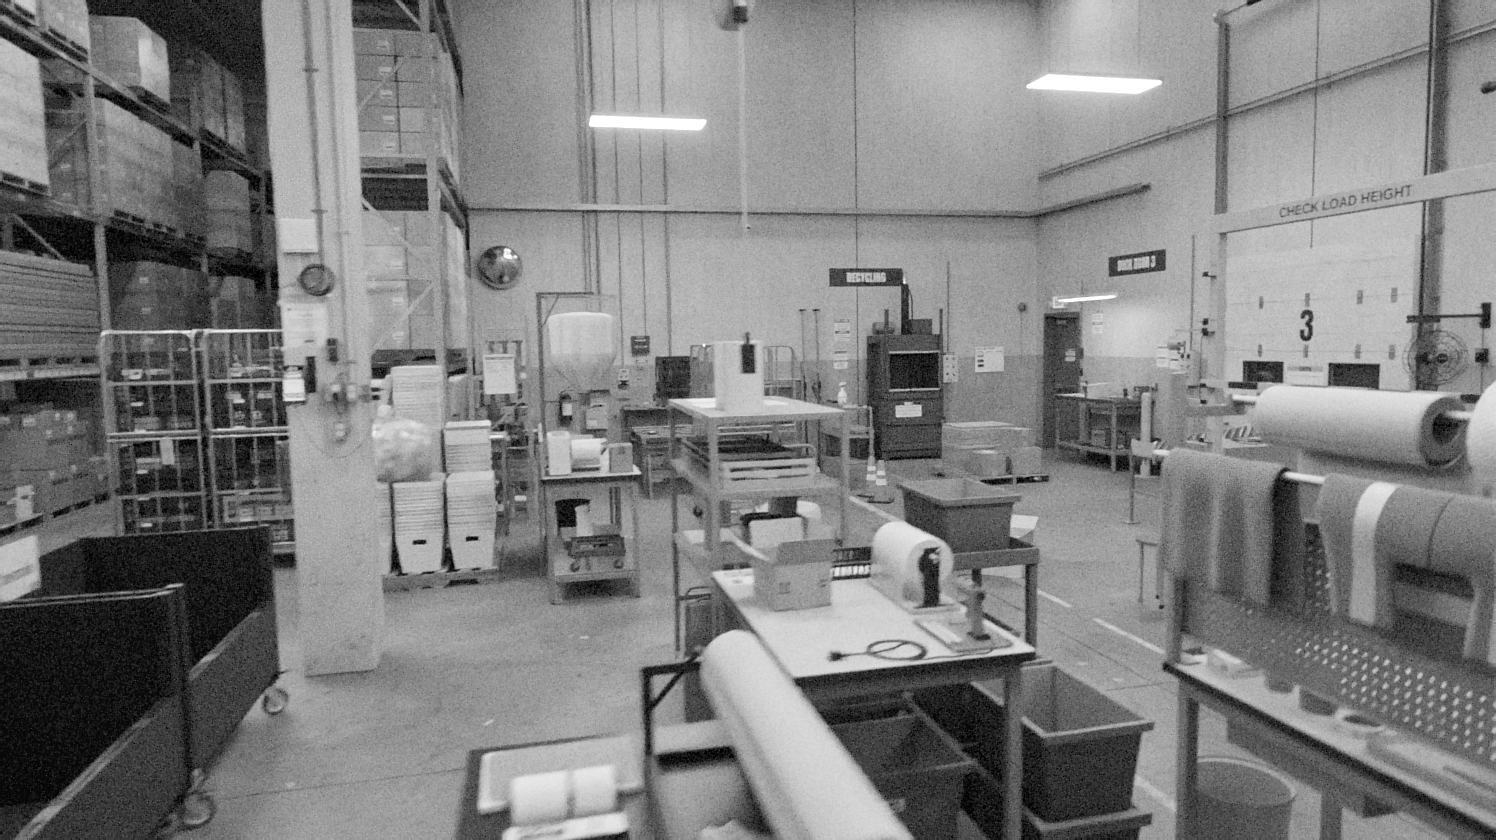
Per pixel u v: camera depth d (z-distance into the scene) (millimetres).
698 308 13416
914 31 13872
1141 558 6173
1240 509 2163
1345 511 1858
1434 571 1762
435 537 6918
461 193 11110
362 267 5265
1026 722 2873
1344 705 2039
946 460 11953
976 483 4546
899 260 14094
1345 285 9014
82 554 4327
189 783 3436
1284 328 9767
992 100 14255
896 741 3176
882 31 13754
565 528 7693
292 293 4931
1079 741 2820
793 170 13594
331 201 4942
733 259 13483
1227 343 10578
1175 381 2477
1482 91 7583
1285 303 9741
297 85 4861
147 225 12747
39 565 3956
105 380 7127
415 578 6872
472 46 12417
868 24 13695
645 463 11893
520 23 12540
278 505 7582
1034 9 14305
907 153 13993
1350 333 8980
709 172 13303
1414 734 1881
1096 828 2839
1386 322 8596
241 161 17122
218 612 4507
